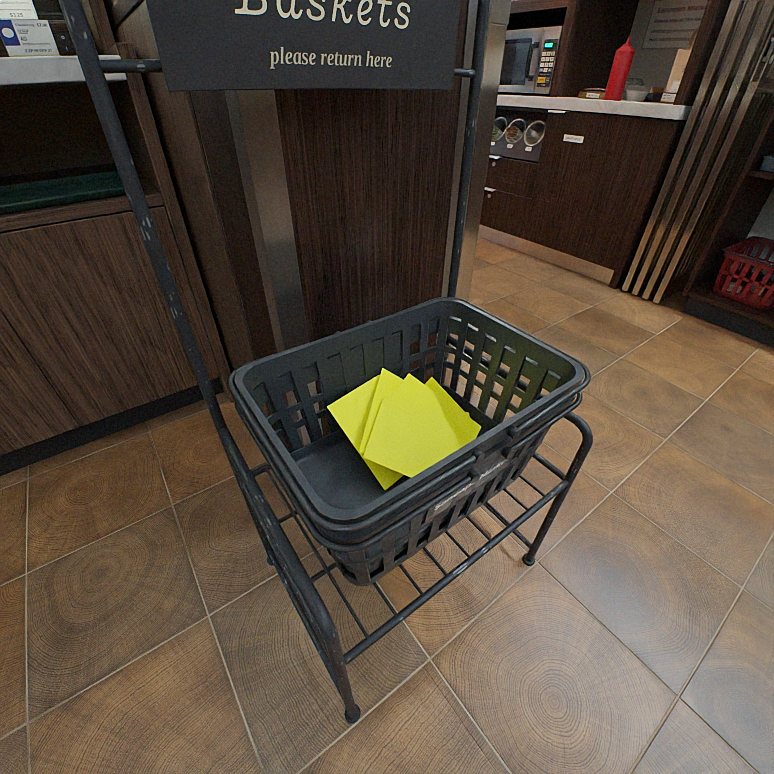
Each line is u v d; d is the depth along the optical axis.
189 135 0.643
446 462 0.390
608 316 1.760
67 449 1.086
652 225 1.737
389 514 0.351
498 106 2.142
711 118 1.429
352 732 0.615
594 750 0.595
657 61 1.873
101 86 0.312
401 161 0.599
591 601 0.781
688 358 1.495
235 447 0.547
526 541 0.829
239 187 0.544
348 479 0.611
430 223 0.700
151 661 0.688
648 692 0.656
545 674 0.681
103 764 0.572
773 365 1.464
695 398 1.300
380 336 0.631
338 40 0.395
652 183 1.665
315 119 0.493
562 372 0.547
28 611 0.746
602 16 1.751
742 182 1.410
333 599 0.784
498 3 0.563
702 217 1.610
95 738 0.597
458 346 0.706
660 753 0.589
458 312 0.681
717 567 0.834
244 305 0.790
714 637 0.724
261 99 0.445
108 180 0.976
